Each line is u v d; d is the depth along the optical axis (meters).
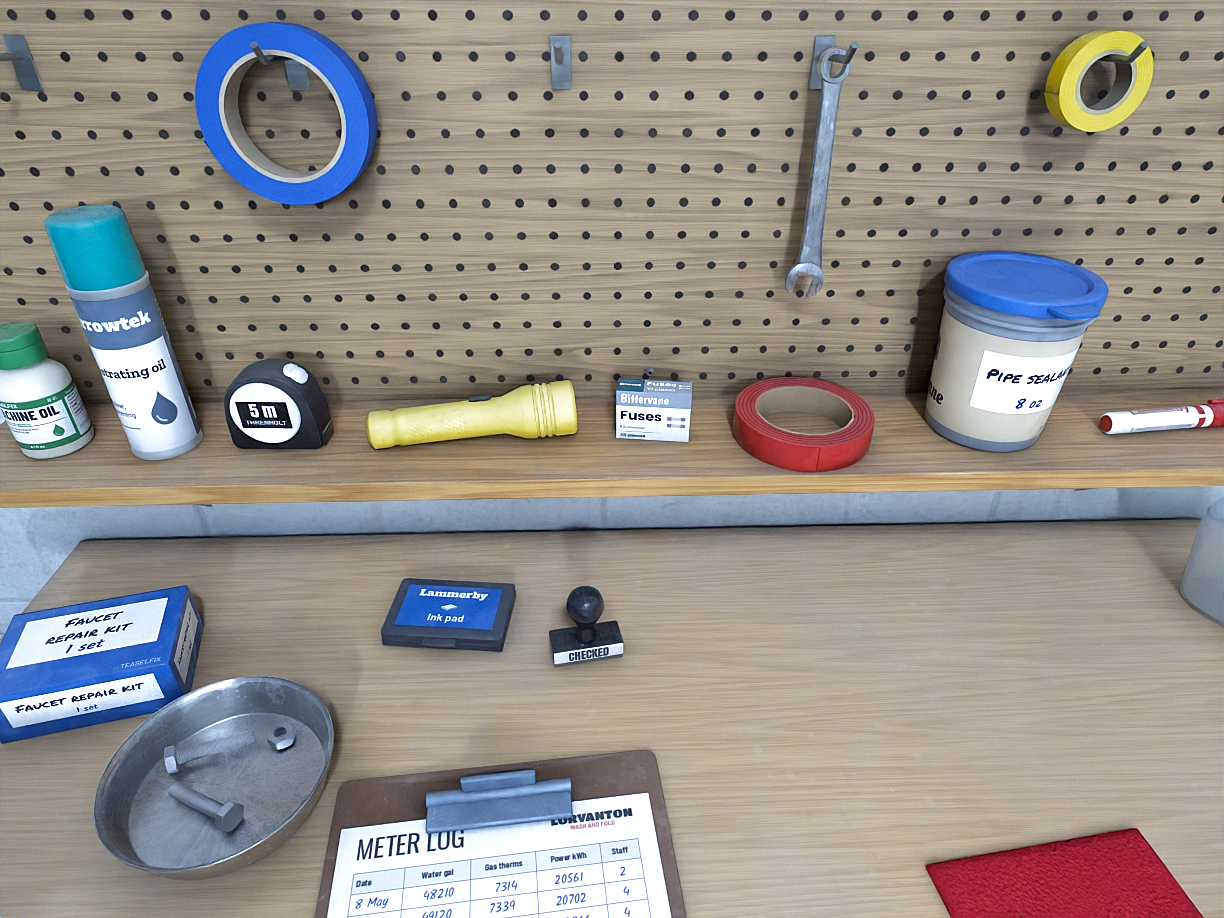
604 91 0.565
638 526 0.818
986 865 0.517
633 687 0.642
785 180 0.604
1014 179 0.610
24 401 0.588
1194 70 0.571
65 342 0.658
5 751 0.590
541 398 0.622
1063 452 0.631
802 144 0.590
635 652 0.673
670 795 0.562
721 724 0.612
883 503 0.812
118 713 0.609
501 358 0.680
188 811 0.537
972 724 0.613
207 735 0.588
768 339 0.679
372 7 0.531
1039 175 0.609
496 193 0.602
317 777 0.559
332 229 0.613
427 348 0.673
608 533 0.805
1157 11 0.549
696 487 0.606
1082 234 0.637
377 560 0.769
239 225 0.609
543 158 0.589
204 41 0.539
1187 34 0.558
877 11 0.542
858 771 0.578
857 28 0.548
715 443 0.641
